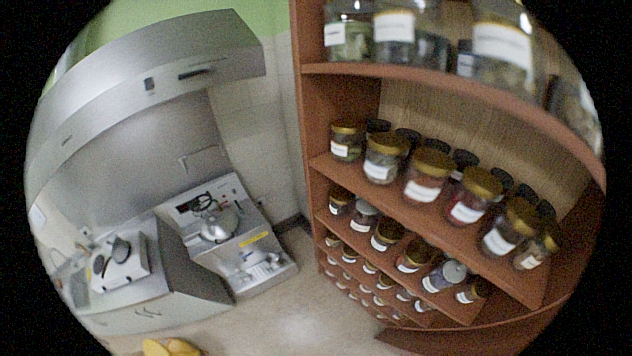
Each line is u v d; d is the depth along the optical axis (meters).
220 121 0.880
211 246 0.803
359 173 0.423
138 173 0.679
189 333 0.691
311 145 0.459
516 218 0.138
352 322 0.946
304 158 0.487
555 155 0.136
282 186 1.498
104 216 0.560
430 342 0.306
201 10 0.369
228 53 0.243
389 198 0.347
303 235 1.726
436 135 0.433
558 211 0.137
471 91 0.120
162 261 0.600
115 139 0.496
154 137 0.665
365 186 0.382
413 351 0.311
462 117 0.341
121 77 0.134
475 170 0.236
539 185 0.201
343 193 0.592
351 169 0.438
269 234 1.030
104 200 0.544
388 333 0.711
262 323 0.939
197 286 0.752
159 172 0.775
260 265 1.133
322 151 0.498
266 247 1.093
